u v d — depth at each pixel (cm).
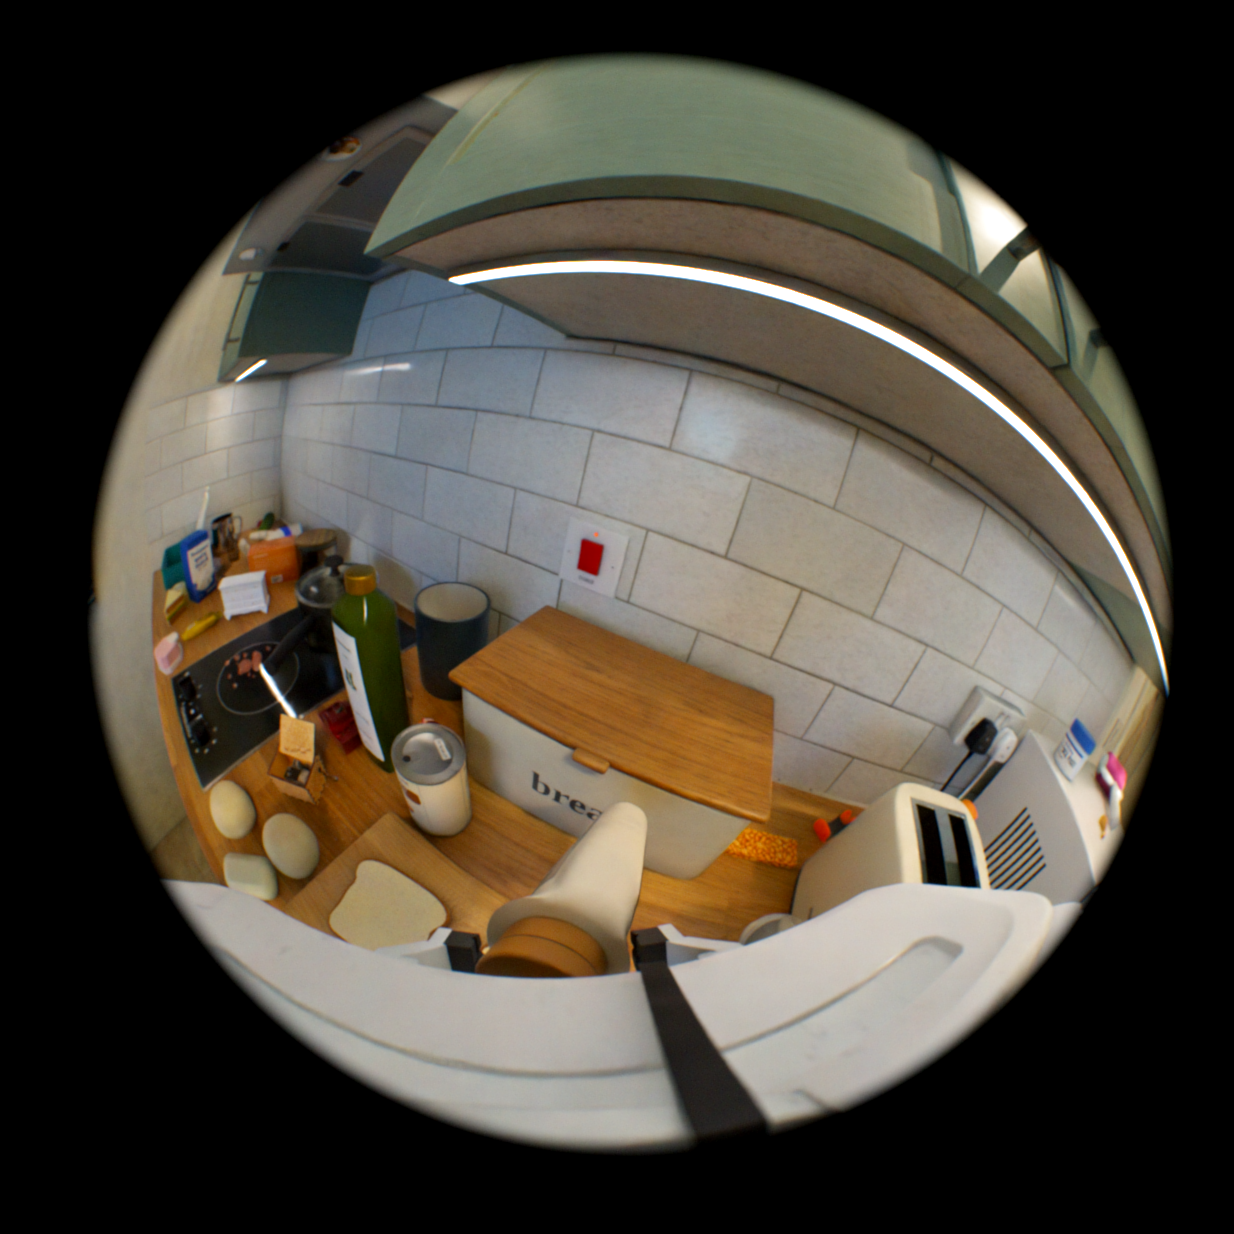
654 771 28.6
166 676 20.0
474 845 31.1
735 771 30.3
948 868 16.8
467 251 14.2
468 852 30.1
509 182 7.7
